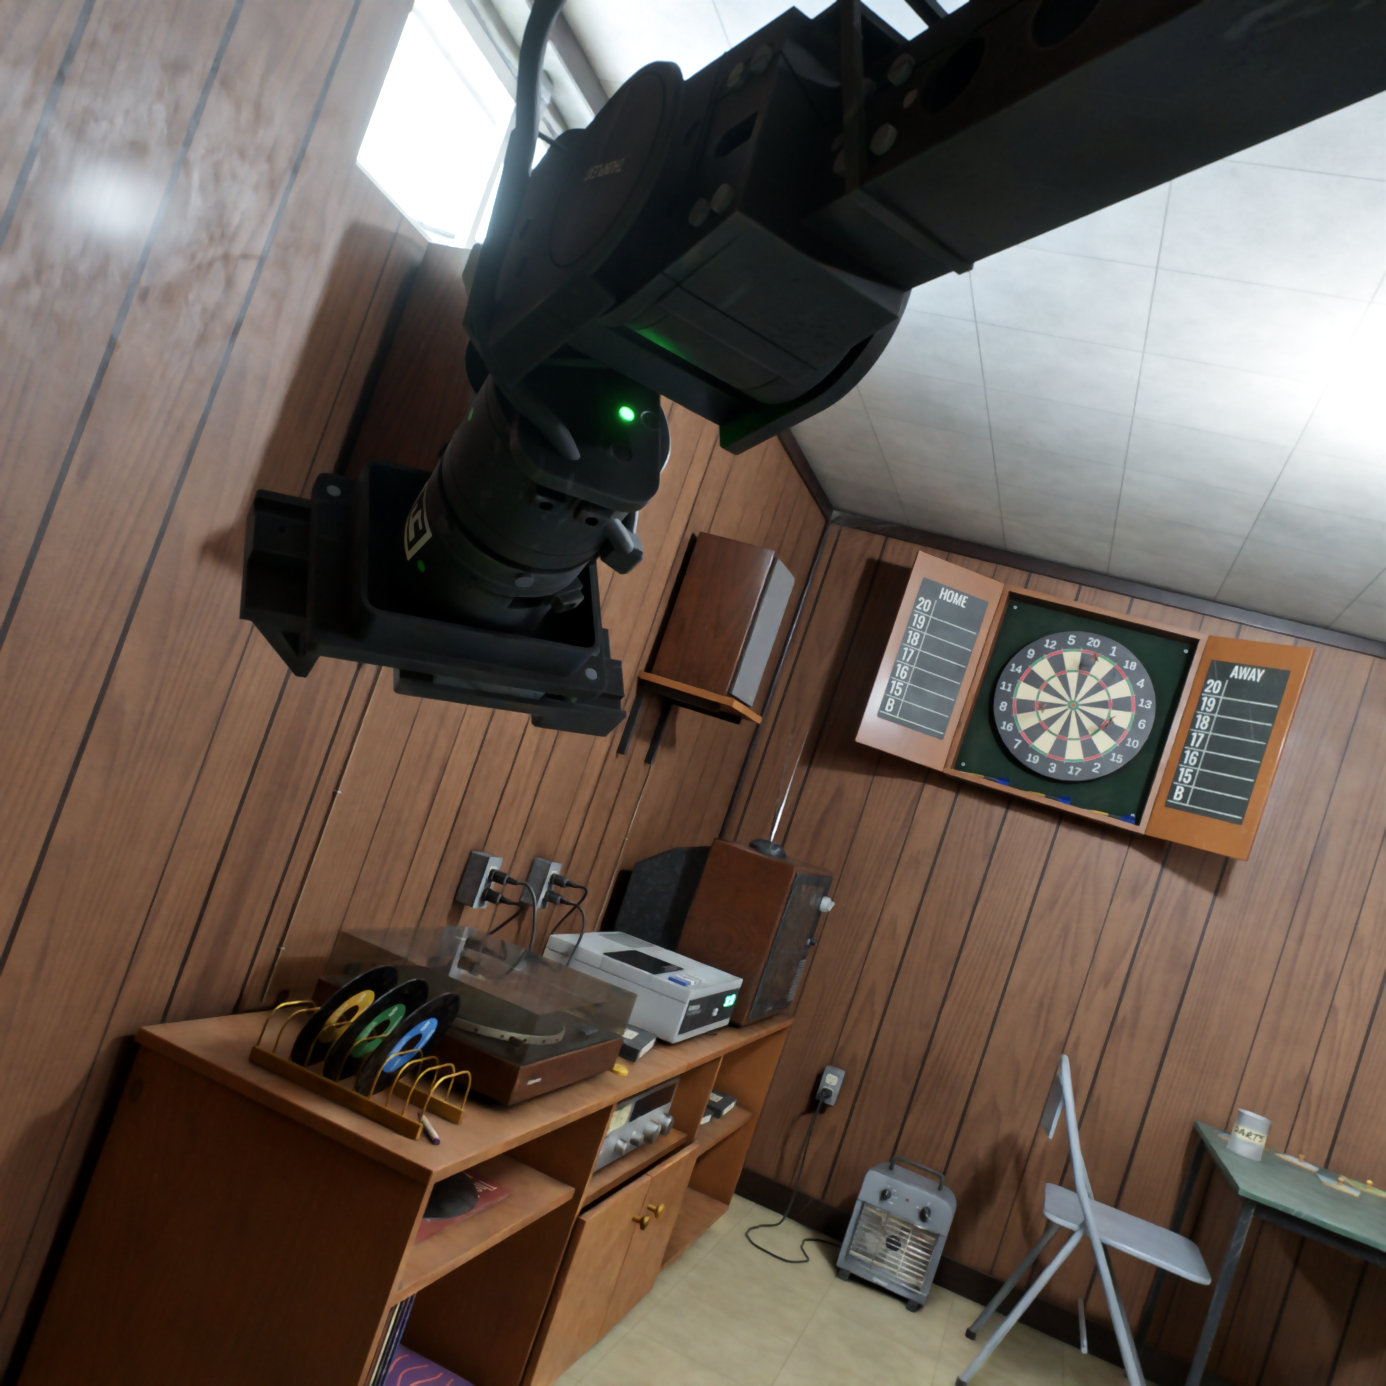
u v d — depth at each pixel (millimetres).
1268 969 3372
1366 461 2327
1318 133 1489
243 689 1580
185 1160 1516
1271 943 3380
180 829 1549
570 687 432
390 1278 1411
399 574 406
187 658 1470
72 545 1267
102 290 1209
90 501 1271
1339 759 3401
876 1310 3146
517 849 2507
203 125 1262
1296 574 3090
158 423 1323
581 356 357
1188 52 190
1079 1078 3473
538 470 329
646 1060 2294
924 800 3724
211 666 1512
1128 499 2958
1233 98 196
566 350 356
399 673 420
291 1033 1737
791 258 261
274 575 423
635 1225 2337
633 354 326
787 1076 3718
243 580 423
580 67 1844
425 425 1578
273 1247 1462
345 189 1479
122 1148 1546
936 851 3690
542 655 418
